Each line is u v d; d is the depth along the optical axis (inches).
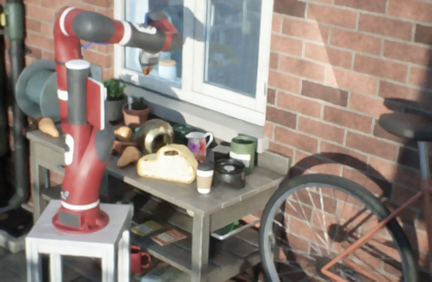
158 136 132.87
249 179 123.58
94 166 109.47
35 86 149.62
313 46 117.57
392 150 112.41
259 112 130.82
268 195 124.93
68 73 105.73
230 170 120.00
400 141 111.17
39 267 111.73
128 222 119.51
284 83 122.97
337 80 116.05
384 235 116.78
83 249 109.10
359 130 115.46
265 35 126.08
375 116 113.03
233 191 119.04
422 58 105.85
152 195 143.56
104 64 152.11
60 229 111.37
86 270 139.70
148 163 121.97
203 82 138.84
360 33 111.52
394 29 107.70
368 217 118.00
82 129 108.20
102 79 153.60
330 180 105.35
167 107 139.82
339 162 119.29
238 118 137.24
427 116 107.36
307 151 123.01
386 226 101.33
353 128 116.10
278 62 122.82
